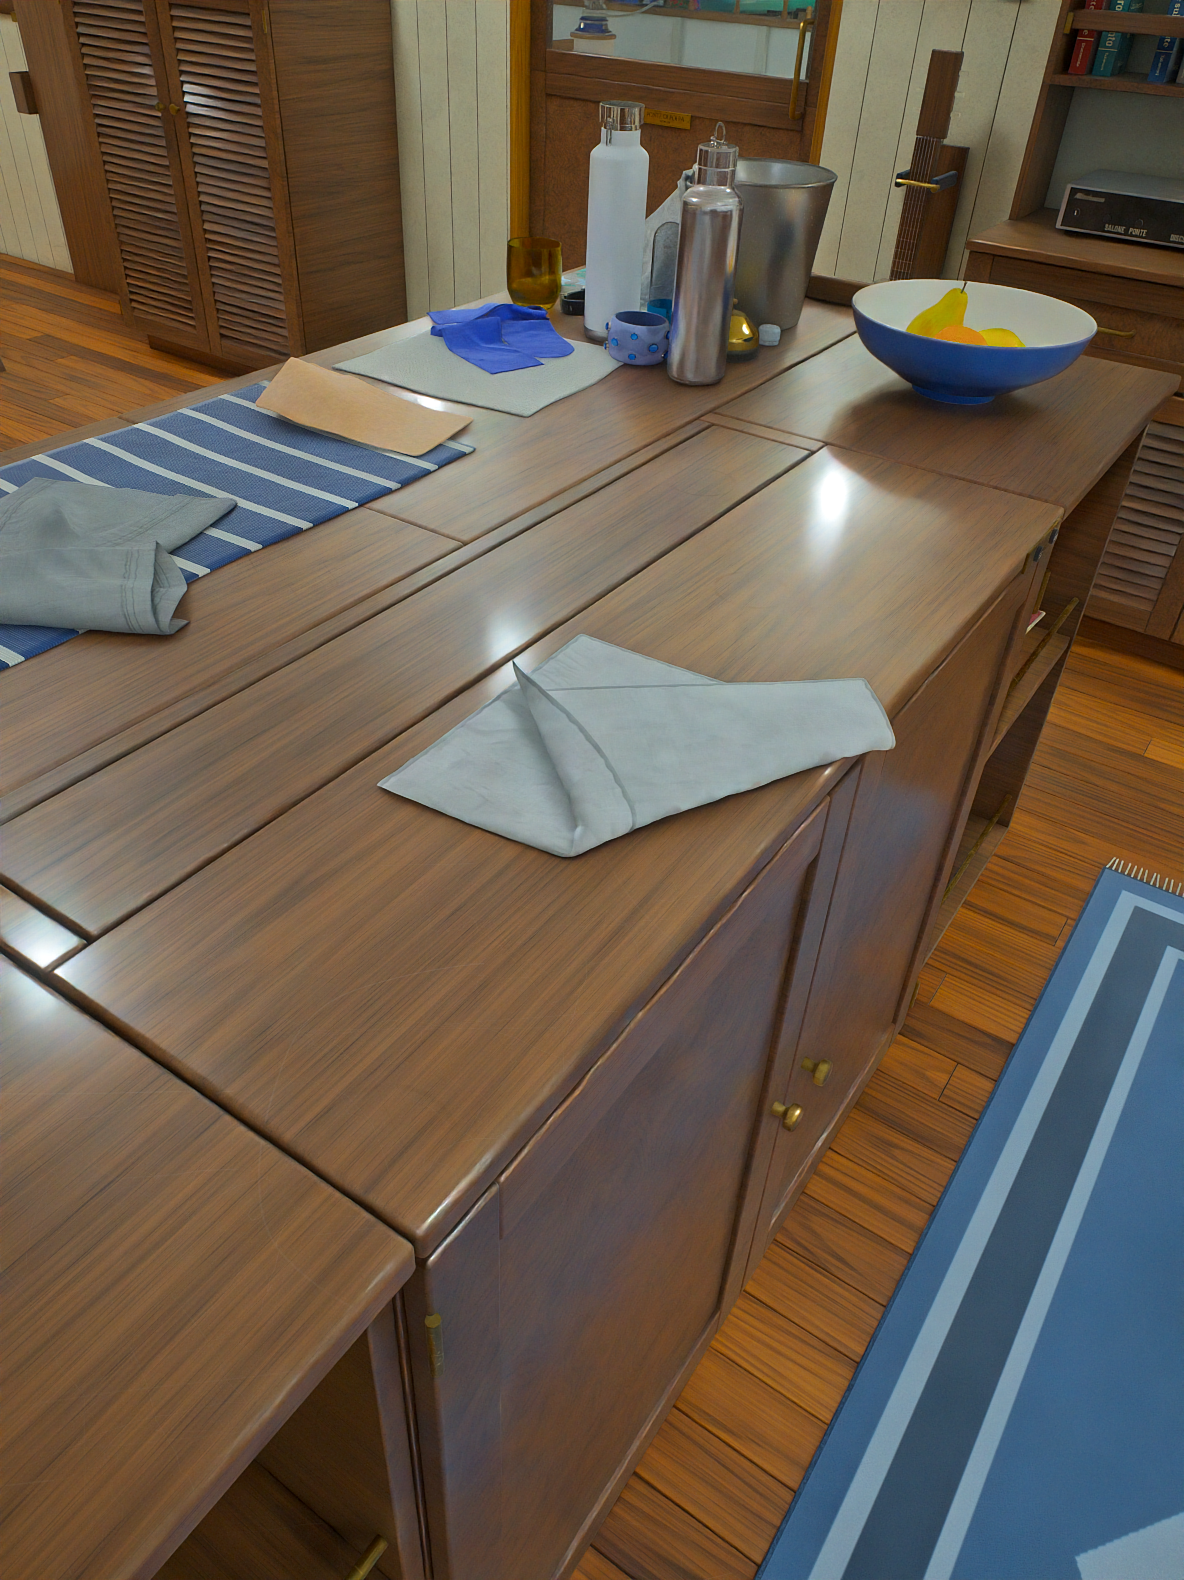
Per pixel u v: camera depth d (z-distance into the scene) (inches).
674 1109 31.81
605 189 56.57
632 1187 31.19
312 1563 29.82
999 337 55.62
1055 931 76.94
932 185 105.60
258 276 141.09
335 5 128.83
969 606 39.28
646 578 39.91
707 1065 33.04
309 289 140.45
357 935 25.69
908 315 59.38
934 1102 65.39
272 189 133.03
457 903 26.64
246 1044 23.15
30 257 196.28
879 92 110.47
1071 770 91.70
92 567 36.60
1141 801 88.83
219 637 35.56
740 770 30.33
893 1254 57.87
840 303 68.83
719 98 121.21
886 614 38.59
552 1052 23.32
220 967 24.76
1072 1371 53.39
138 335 168.04
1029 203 102.80
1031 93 103.63
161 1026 23.42
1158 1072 67.52
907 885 50.35
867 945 47.61
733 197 51.18
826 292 68.92
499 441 49.35
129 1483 16.78
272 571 39.12
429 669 34.62
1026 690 65.14
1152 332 91.56
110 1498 16.62
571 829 28.77
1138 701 100.31
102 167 147.14
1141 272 89.42
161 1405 17.64
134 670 33.87
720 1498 48.71
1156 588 100.67
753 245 60.51
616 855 28.22
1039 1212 59.85
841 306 68.55
